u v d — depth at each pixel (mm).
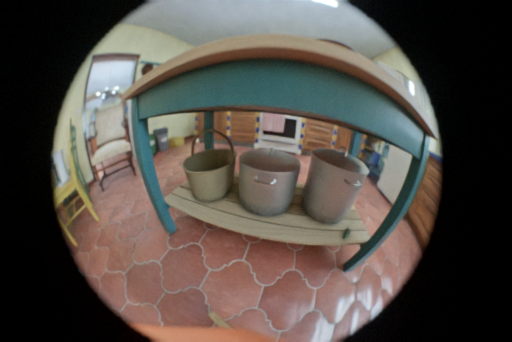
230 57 185
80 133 455
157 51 1253
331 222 486
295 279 423
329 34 1013
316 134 2029
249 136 2435
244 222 538
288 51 139
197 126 2657
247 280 438
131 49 663
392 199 746
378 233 265
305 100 200
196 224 755
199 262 504
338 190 412
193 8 563
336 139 1924
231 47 149
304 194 597
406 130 107
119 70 1496
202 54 165
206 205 625
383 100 122
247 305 307
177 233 655
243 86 222
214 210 596
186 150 2267
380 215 692
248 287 401
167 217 603
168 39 1267
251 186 535
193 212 566
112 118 959
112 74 1396
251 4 656
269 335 140
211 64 213
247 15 1012
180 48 1758
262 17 1055
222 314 251
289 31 1424
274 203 536
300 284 390
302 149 2222
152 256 447
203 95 251
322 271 430
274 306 295
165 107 292
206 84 238
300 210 612
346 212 443
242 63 199
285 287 388
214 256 556
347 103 170
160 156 1944
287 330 153
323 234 448
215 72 220
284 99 212
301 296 323
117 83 2261
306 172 1593
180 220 762
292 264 512
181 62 179
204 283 395
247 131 2398
